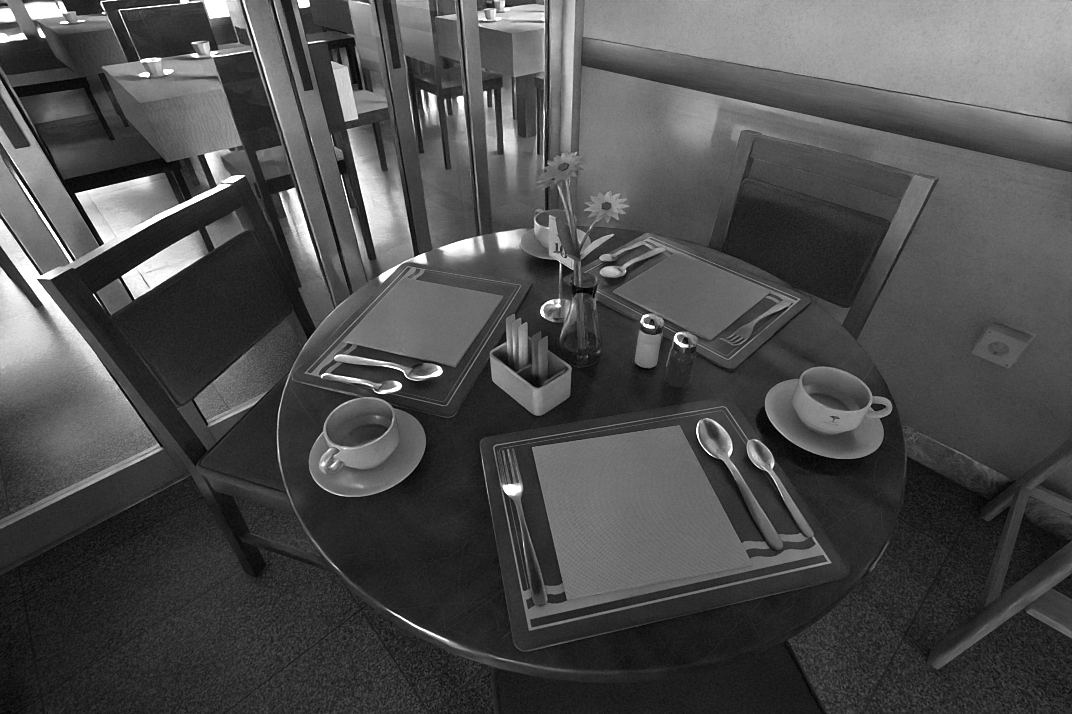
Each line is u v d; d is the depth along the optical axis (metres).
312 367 0.820
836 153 1.141
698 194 1.758
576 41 1.811
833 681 1.151
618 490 0.634
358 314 0.925
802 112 1.410
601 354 0.840
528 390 0.715
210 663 1.197
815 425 0.674
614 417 0.730
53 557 1.401
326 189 1.476
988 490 1.482
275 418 1.107
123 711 1.128
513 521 0.609
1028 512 1.430
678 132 1.712
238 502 1.523
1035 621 1.240
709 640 0.512
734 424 0.717
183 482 1.579
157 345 0.944
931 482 1.540
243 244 1.092
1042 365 1.268
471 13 1.522
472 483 0.656
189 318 0.998
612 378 0.798
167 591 1.326
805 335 0.870
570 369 0.732
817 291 1.244
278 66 1.260
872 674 1.161
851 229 1.145
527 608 0.533
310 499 0.642
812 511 0.619
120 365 0.891
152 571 1.367
